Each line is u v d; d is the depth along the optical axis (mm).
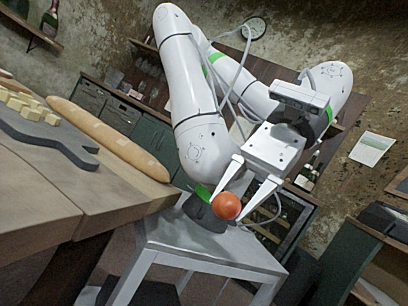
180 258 427
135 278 402
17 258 219
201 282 1470
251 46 2304
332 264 1692
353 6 2047
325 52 2069
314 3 2140
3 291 900
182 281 909
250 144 362
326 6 2104
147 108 1955
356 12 2034
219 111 444
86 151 426
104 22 2253
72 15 2000
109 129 595
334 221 1930
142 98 2564
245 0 2380
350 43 2013
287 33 2202
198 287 1405
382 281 1812
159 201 455
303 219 1499
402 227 1433
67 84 2249
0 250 200
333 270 1639
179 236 462
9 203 221
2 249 201
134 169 536
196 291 1358
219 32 2441
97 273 1104
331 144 1968
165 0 2660
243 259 516
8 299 884
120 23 2406
